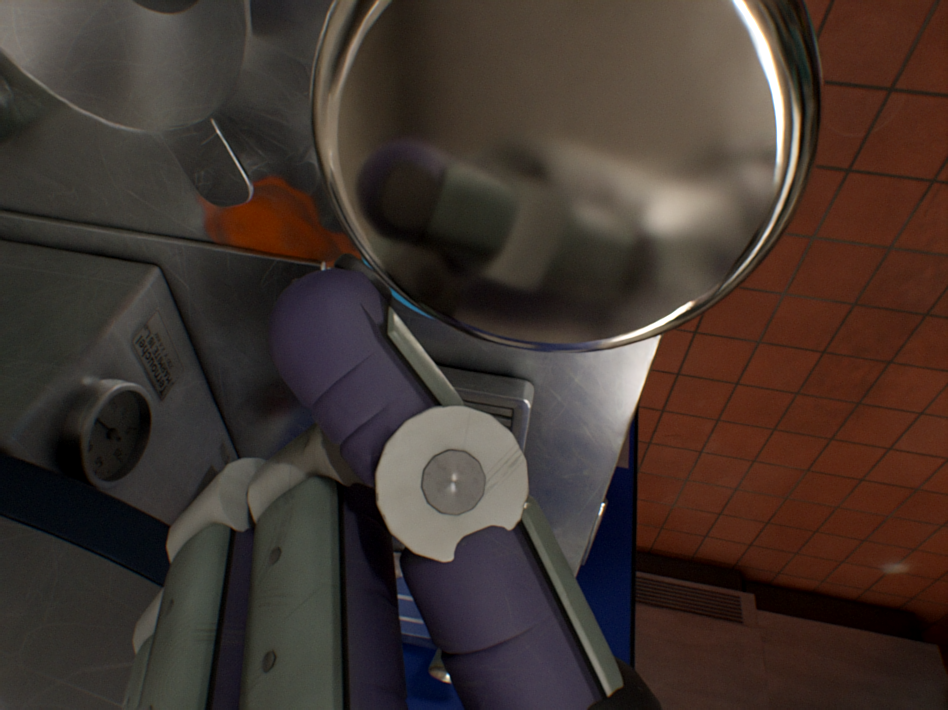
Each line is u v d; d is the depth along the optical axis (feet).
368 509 0.266
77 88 0.948
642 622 6.620
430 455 0.220
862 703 6.421
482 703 0.218
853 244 4.198
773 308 4.683
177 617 0.268
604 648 0.225
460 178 0.250
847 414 5.306
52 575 0.966
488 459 0.223
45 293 1.345
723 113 0.213
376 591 0.241
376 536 0.259
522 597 0.216
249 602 0.248
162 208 1.344
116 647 0.984
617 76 0.211
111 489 1.385
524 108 0.225
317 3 0.984
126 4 0.957
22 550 0.962
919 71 3.411
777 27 0.194
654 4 0.194
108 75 0.956
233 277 1.423
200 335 1.595
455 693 3.119
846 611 7.319
